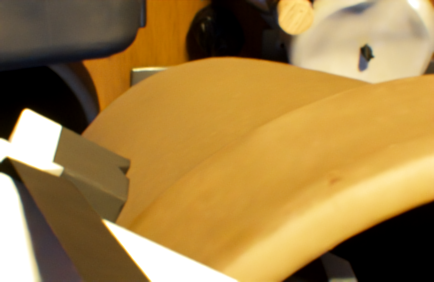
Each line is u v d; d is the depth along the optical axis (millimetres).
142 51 578
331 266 136
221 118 163
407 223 215
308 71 184
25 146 120
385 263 221
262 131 131
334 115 129
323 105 132
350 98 133
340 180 117
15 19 371
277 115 155
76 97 499
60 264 75
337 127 127
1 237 75
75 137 132
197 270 87
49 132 129
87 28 381
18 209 80
